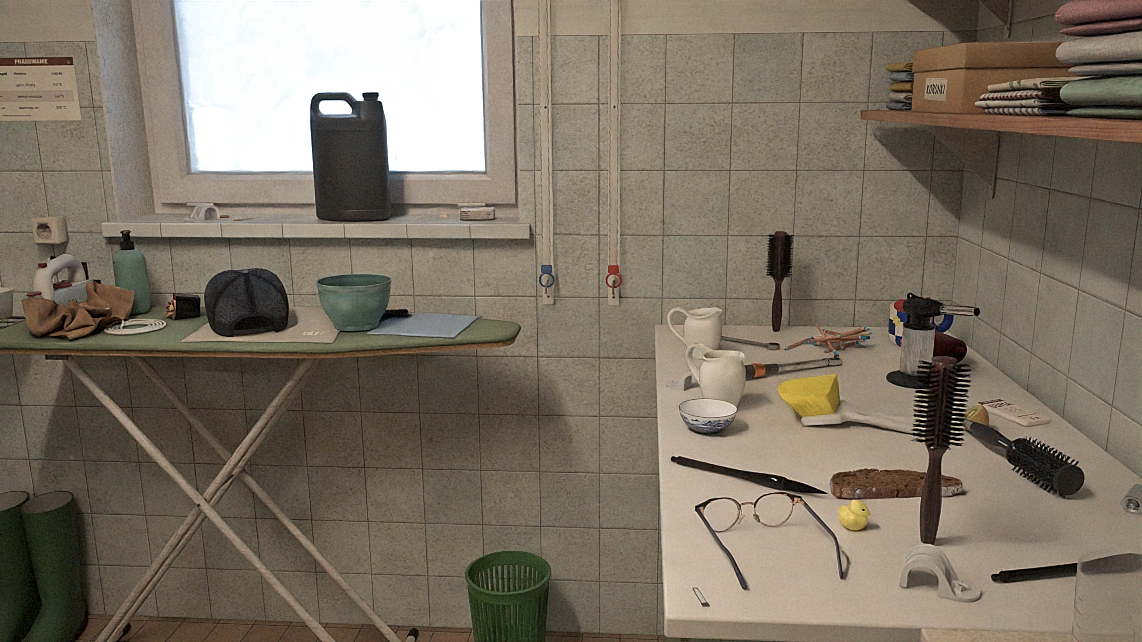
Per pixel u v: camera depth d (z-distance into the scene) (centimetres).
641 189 214.5
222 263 226.6
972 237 201.9
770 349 195.5
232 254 225.9
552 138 213.3
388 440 234.4
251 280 196.1
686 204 214.6
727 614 95.1
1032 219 170.7
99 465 242.4
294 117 234.2
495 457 233.3
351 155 217.6
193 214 227.1
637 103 210.0
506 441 232.0
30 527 228.3
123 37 226.8
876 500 121.9
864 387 169.7
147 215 237.6
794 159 210.3
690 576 102.7
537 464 232.9
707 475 130.3
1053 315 161.5
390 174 235.2
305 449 236.8
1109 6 98.1
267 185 236.4
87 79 218.3
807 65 205.2
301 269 225.4
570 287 221.4
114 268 212.2
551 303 222.2
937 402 104.5
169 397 220.1
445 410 231.3
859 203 211.5
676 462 134.3
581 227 217.7
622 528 235.2
